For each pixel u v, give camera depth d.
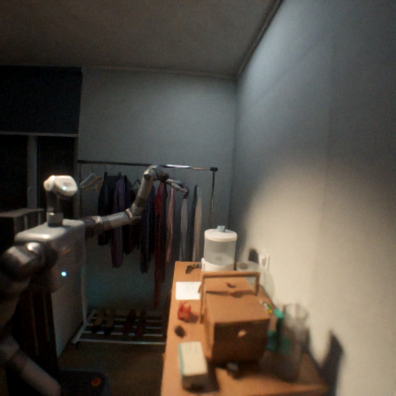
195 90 1.818
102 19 1.139
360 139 0.466
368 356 0.389
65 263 0.769
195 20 1.137
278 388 0.464
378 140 0.415
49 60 1.612
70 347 1.462
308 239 0.664
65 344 1.437
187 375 0.454
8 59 1.575
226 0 0.973
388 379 0.339
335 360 0.478
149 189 1.125
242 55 1.480
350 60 0.495
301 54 0.740
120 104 1.770
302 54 0.733
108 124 1.775
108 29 1.233
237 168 1.699
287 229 0.814
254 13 1.047
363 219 0.447
